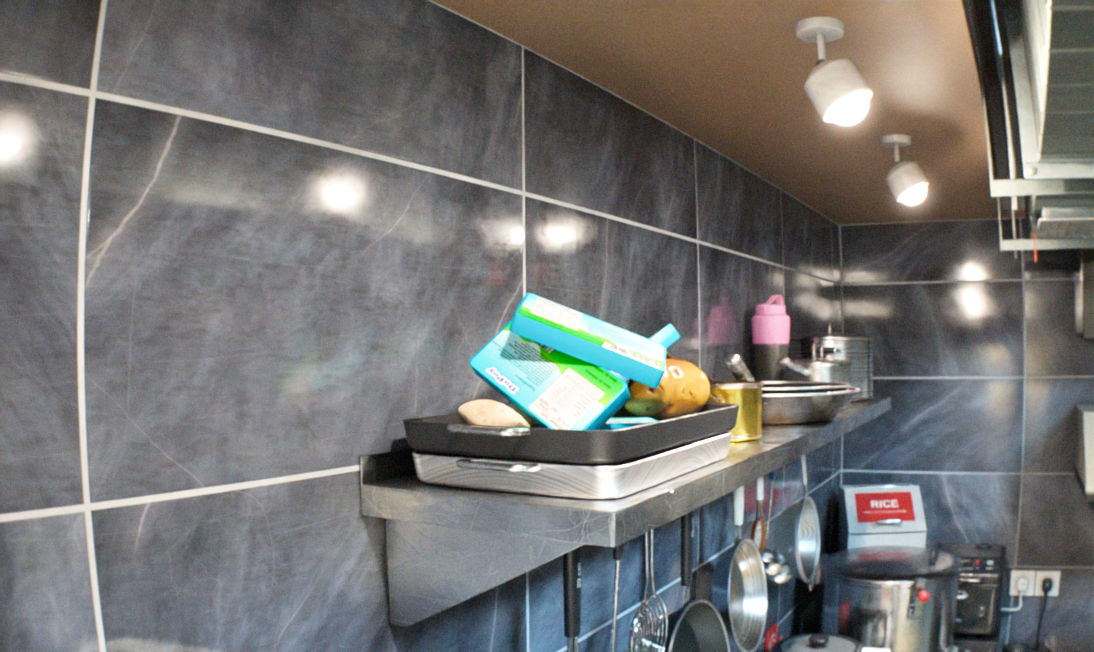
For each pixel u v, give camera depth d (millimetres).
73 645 549
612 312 1300
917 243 2633
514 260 1073
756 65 1162
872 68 1140
